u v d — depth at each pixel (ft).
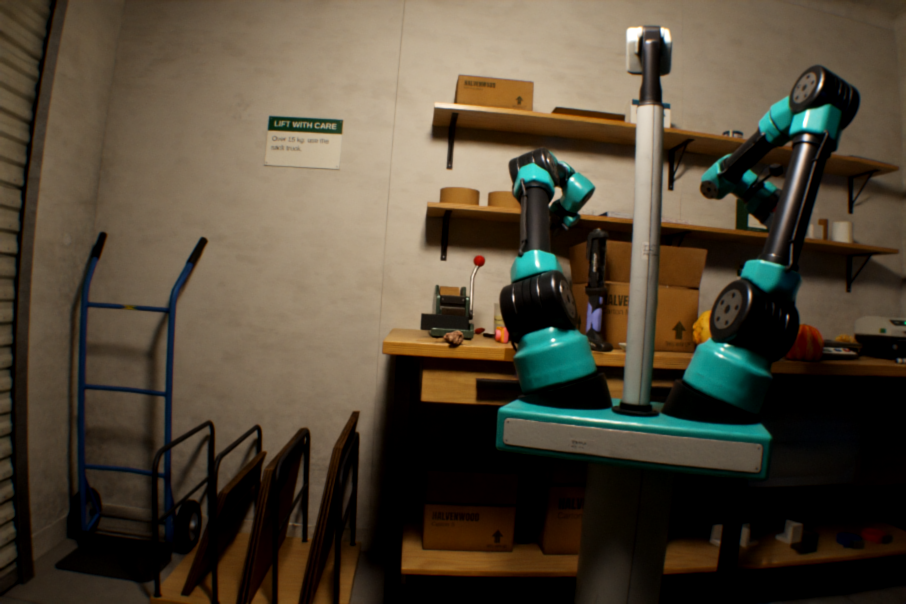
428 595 6.541
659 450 3.240
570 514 6.349
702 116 8.026
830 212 8.186
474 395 5.411
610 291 6.074
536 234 4.313
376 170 7.691
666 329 6.119
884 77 8.278
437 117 7.354
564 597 6.642
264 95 7.577
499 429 3.568
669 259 6.024
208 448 7.532
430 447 7.751
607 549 3.496
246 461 7.571
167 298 7.490
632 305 3.596
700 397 3.405
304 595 5.886
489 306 7.804
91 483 7.404
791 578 7.060
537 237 4.290
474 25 7.783
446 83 7.756
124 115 7.431
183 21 7.485
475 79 7.037
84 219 7.125
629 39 3.754
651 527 3.458
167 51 7.471
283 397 7.608
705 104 8.030
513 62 7.823
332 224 7.651
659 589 3.566
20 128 5.381
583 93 7.895
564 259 7.877
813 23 8.177
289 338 7.613
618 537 3.467
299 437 6.808
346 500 7.670
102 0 6.811
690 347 6.142
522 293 3.893
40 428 6.309
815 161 3.394
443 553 6.238
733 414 3.320
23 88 5.273
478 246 7.792
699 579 7.138
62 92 6.268
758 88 8.096
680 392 3.537
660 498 3.476
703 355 3.515
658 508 3.472
